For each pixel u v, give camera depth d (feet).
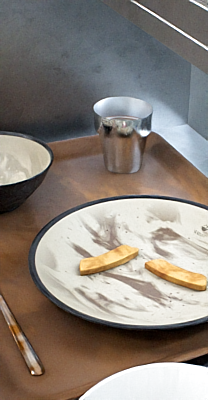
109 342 2.033
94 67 2.981
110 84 3.062
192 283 2.217
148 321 2.025
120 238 2.438
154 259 2.353
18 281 2.237
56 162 2.913
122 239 2.436
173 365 1.587
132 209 2.524
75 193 2.718
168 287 2.232
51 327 2.068
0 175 2.701
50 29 2.798
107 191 2.748
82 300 2.107
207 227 2.472
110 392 1.547
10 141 2.707
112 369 1.943
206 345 2.032
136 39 3.010
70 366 1.941
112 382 1.541
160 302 2.166
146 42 3.042
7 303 2.144
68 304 2.031
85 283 2.211
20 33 2.746
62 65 2.904
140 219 2.508
